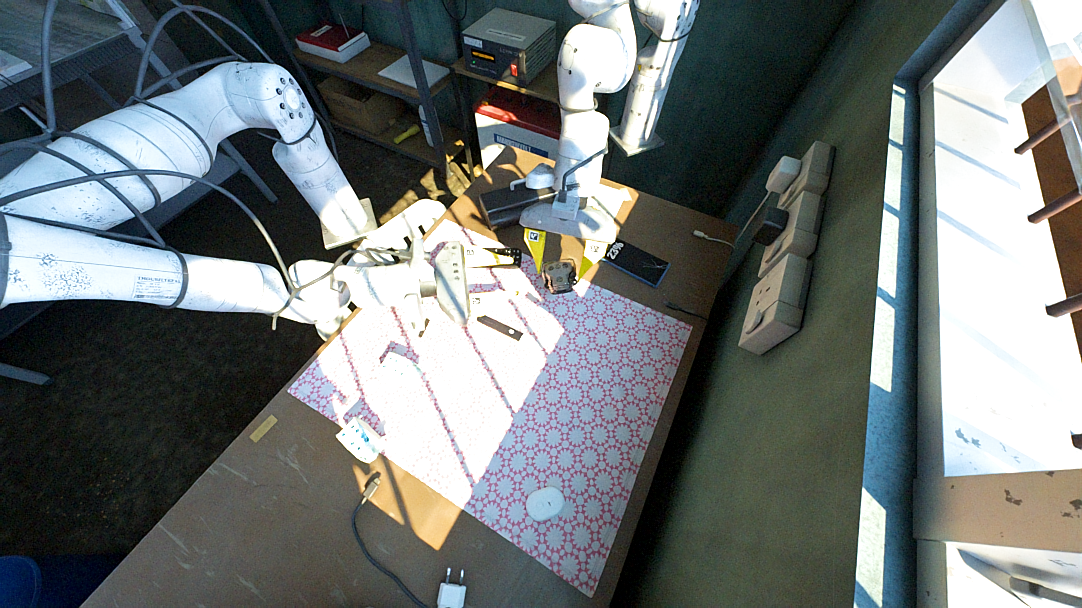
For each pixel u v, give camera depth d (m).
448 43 1.701
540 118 1.541
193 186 1.666
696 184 1.632
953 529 0.206
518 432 0.584
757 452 0.388
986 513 0.194
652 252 0.773
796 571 0.262
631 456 0.564
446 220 0.825
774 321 0.429
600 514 0.524
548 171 0.555
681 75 1.320
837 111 0.673
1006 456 0.231
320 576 0.491
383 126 2.058
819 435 0.305
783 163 0.606
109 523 1.177
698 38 1.210
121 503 1.206
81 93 2.488
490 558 0.499
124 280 0.350
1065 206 0.337
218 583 0.488
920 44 0.469
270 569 0.495
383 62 1.777
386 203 1.918
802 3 1.029
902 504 0.235
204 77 0.507
